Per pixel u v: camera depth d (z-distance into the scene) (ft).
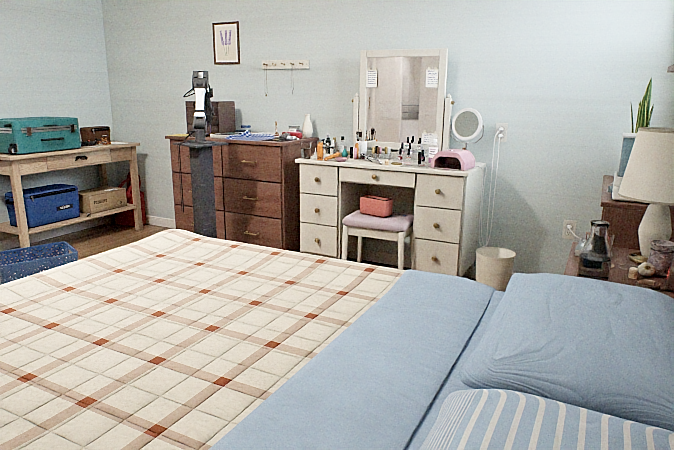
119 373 3.736
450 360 3.995
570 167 9.870
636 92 9.109
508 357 3.429
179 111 13.964
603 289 4.232
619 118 9.318
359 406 3.353
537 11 9.541
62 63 13.604
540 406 2.710
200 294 5.195
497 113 10.262
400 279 5.514
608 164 9.562
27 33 12.685
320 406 3.351
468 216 9.864
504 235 10.727
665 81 8.877
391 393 3.511
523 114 10.046
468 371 3.486
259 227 11.608
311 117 12.176
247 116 12.993
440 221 9.718
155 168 14.831
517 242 10.637
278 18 12.001
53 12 13.205
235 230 11.944
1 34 12.143
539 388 3.264
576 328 3.571
